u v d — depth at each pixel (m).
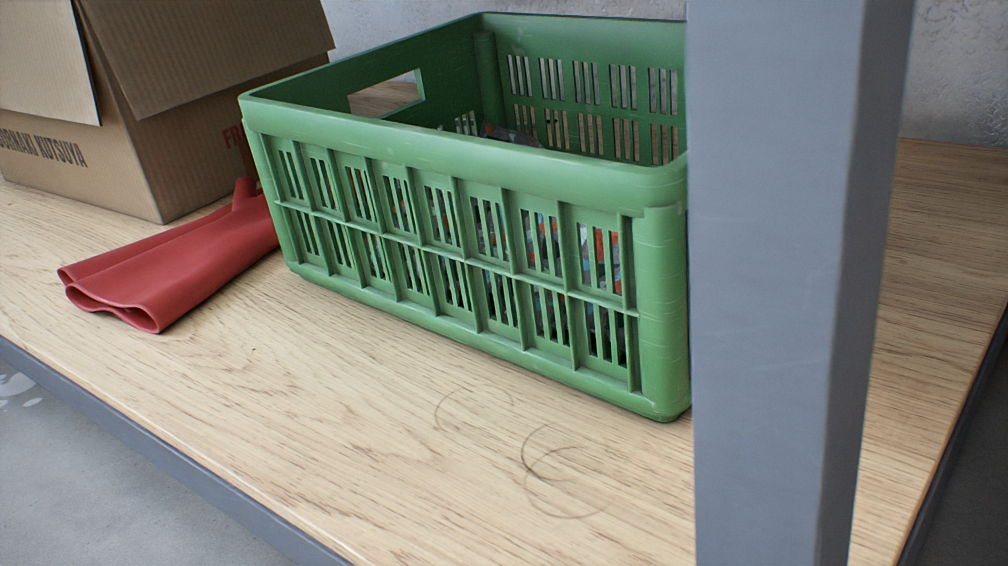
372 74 0.717
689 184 0.176
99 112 0.777
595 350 0.558
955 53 0.788
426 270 0.557
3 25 0.826
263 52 0.890
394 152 0.518
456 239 0.531
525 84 0.808
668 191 0.398
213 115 0.875
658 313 0.431
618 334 0.473
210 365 0.601
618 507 0.429
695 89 0.164
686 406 0.471
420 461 0.479
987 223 0.648
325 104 0.686
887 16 0.149
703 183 0.174
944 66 0.800
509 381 0.538
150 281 0.696
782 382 0.186
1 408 0.941
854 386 0.198
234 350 0.615
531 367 0.540
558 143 0.932
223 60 0.853
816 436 0.187
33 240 0.860
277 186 0.643
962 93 0.801
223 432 0.527
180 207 0.863
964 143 0.821
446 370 0.558
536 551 0.409
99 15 0.750
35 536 0.747
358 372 0.569
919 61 0.812
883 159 0.171
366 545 0.426
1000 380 0.776
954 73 0.797
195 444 0.520
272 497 0.467
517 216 0.479
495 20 0.796
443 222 0.533
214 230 0.765
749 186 0.167
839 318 0.171
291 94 0.658
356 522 0.442
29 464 0.842
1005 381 0.774
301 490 0.470
